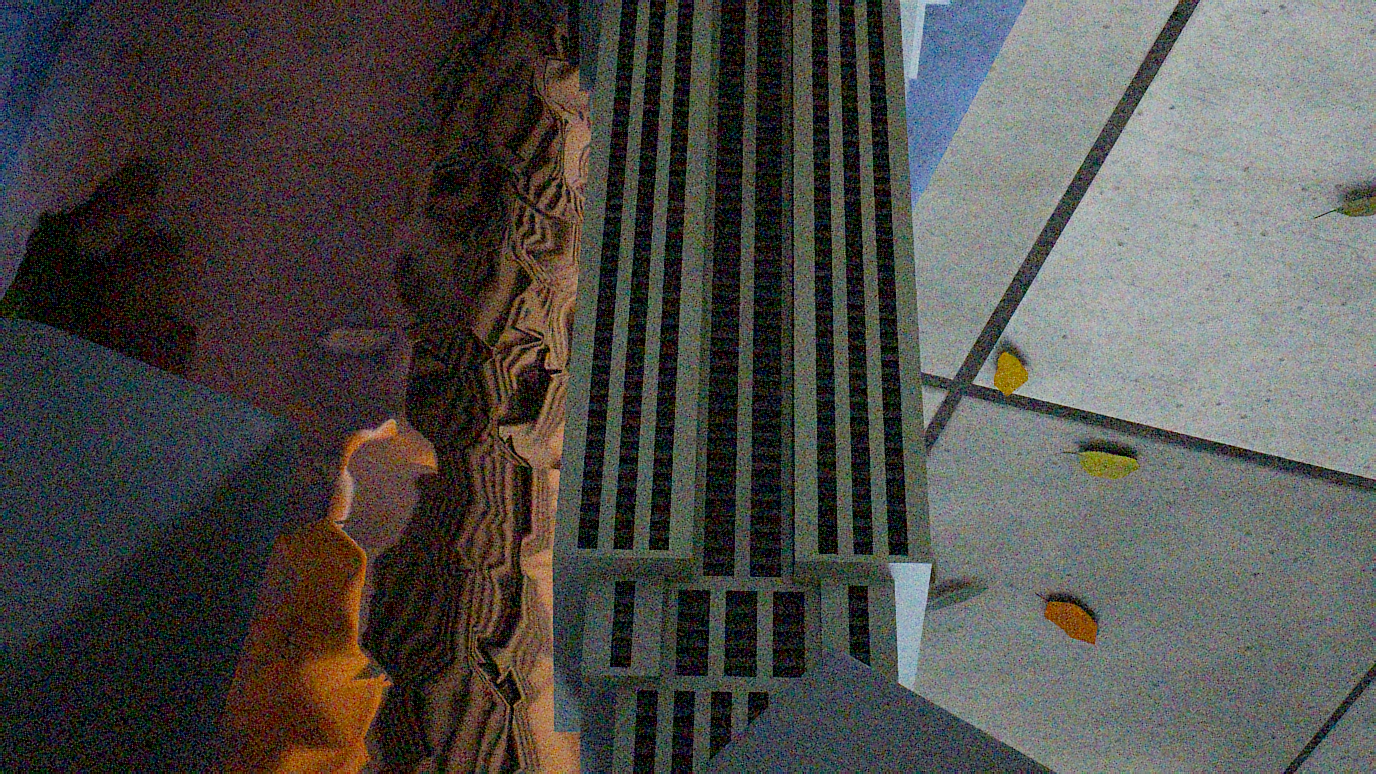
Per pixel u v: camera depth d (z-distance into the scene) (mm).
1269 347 1537
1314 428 1589
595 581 152
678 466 157
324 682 170
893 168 181
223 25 225
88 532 78
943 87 258
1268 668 1757
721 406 165
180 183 209
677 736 145
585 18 210
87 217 210
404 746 169
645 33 190
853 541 154
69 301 202
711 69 191
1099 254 1477
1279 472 1616
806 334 167
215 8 227
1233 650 1742
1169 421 1579
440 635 177
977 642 1723
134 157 213
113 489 82
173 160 211
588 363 163
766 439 163
